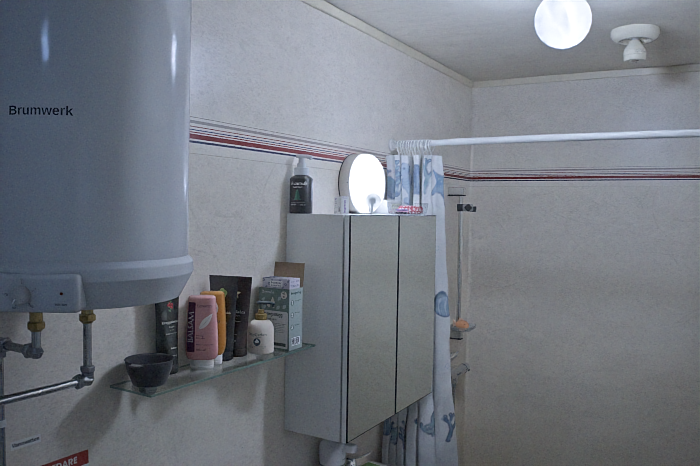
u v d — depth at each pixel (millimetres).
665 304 2755
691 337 2704
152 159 945
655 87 2758
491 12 2064
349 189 2090
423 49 2563
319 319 1808
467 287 3211
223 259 1630
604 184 2877
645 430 2803
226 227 1636
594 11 2020
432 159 2302
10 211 868
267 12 1753
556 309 2998
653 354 2783
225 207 1630
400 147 2378
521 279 3081
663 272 2758
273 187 1802
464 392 3227
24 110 861
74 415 1255
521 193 3073
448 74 2883
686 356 2715
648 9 1979
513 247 3098
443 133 2879
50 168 866
